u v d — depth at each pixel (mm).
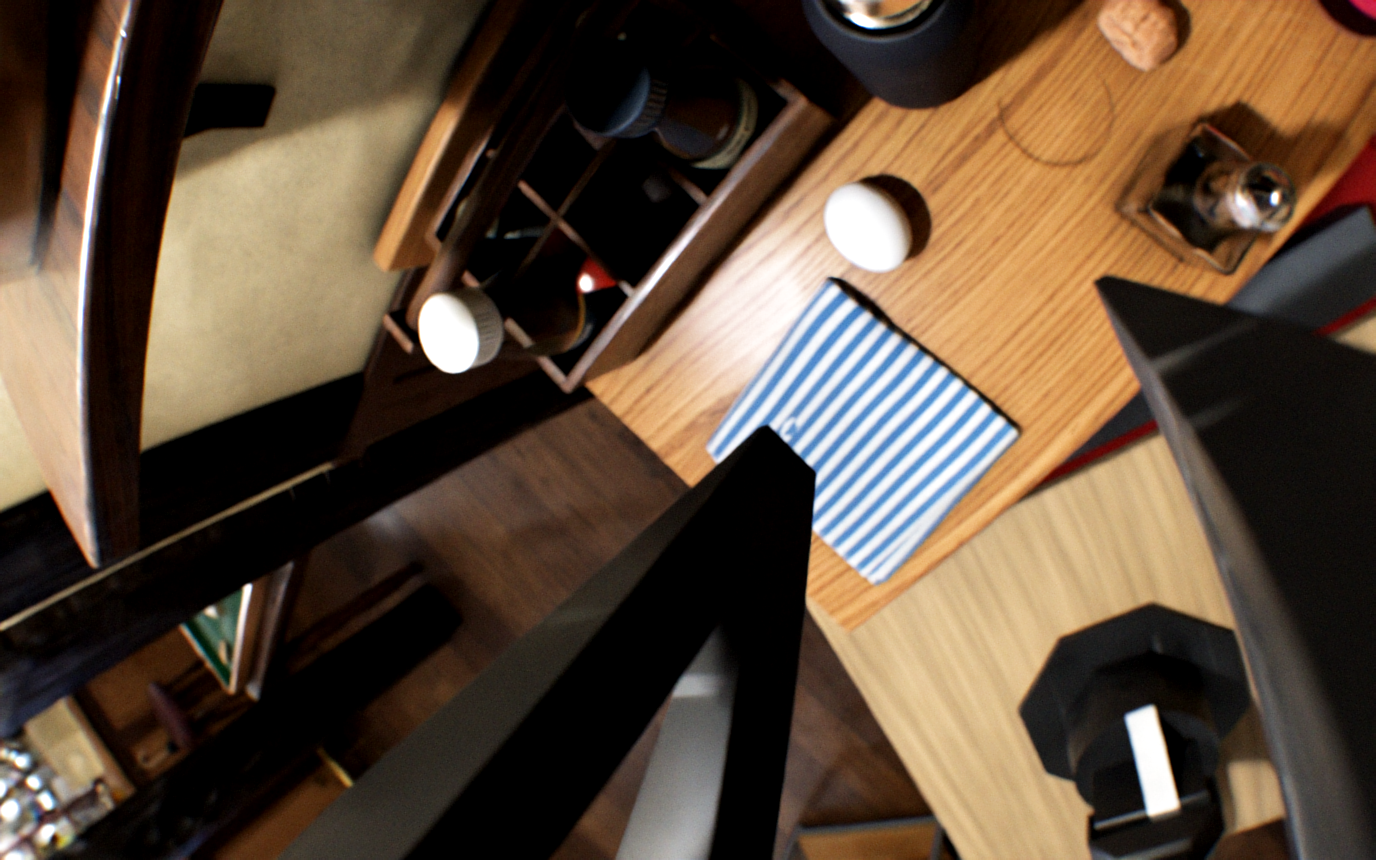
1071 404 372
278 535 648
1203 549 424
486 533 1920
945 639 541
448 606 2113
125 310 128
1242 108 272
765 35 374
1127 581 459
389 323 346
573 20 342
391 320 345
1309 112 252
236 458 488
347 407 590
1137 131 305
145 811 1120
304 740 1521
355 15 294
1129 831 355
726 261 435
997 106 335
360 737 2819
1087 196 330
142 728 2265
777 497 74
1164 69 285
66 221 109
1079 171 328
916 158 365
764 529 72
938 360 399
